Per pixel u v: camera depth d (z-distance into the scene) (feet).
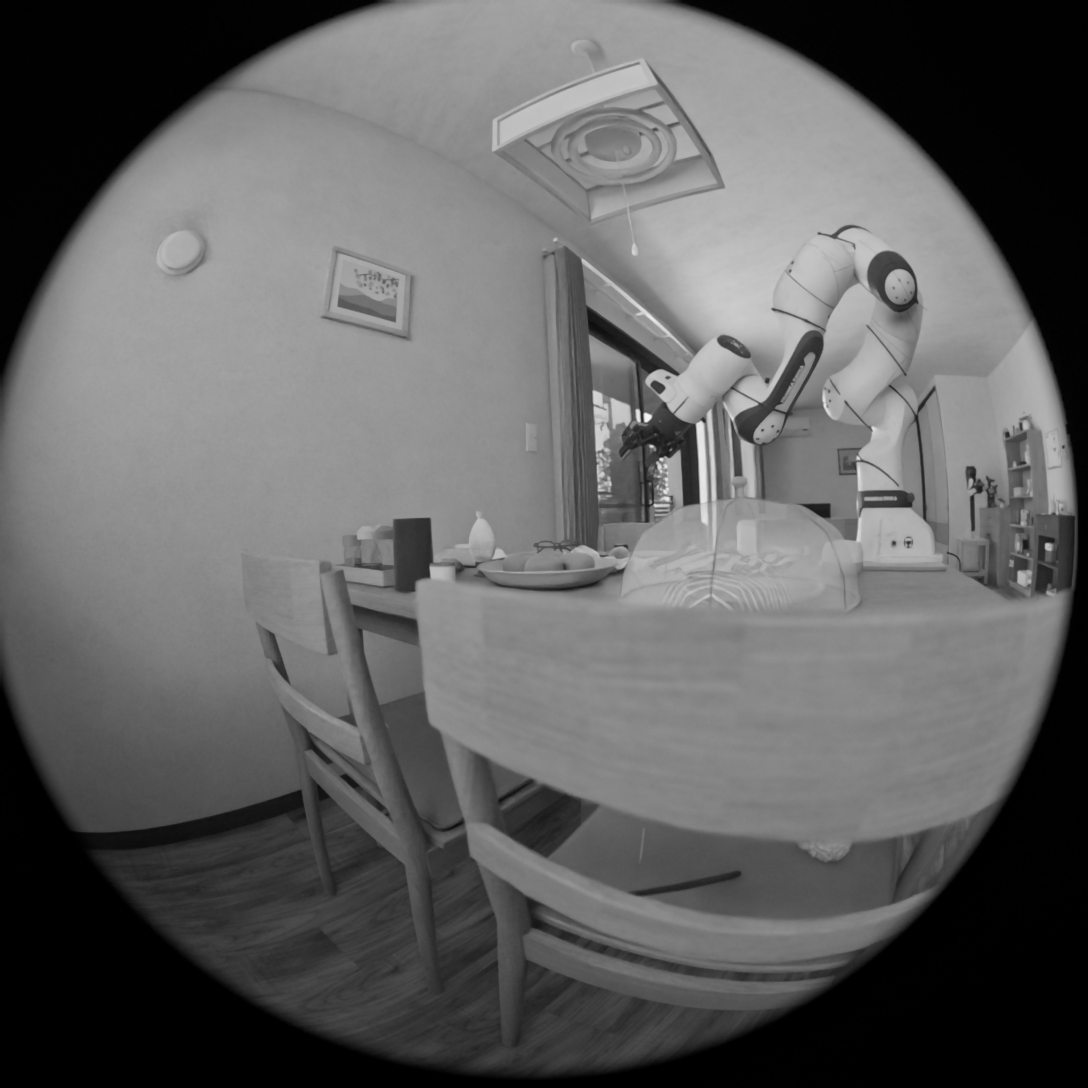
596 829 1.492
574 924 1.031
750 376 2.427
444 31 2.098
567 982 1.539
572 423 6.028
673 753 0.497
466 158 4.748
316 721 1.549
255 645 3.201
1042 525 4.971
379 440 4.263
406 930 1.979
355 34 1.764
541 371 6.431
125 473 2.303
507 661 0.674
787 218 5.503
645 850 1.305
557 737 0.613
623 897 0.642
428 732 2.378
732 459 15.713
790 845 1.120
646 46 2.323
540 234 6.481
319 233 3.471
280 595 1.482
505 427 5.784
